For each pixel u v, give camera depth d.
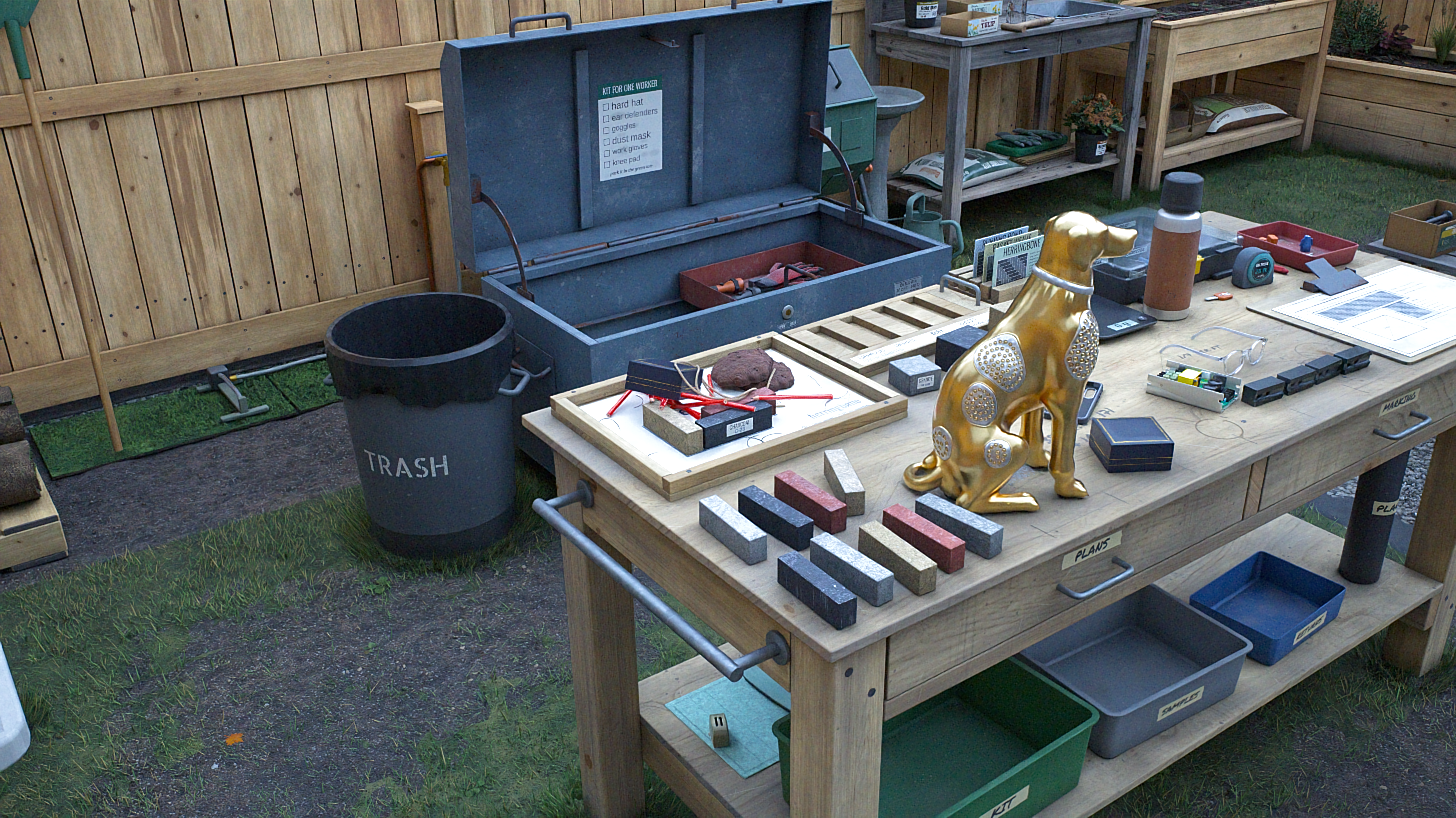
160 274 4.152
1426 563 2.696
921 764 2.202
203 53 3.994
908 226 5.072
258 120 4.161
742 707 2.349
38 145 3.663
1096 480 1.873
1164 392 2.115
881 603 1.593
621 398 2.092
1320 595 2.593
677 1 4.914
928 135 5.934
